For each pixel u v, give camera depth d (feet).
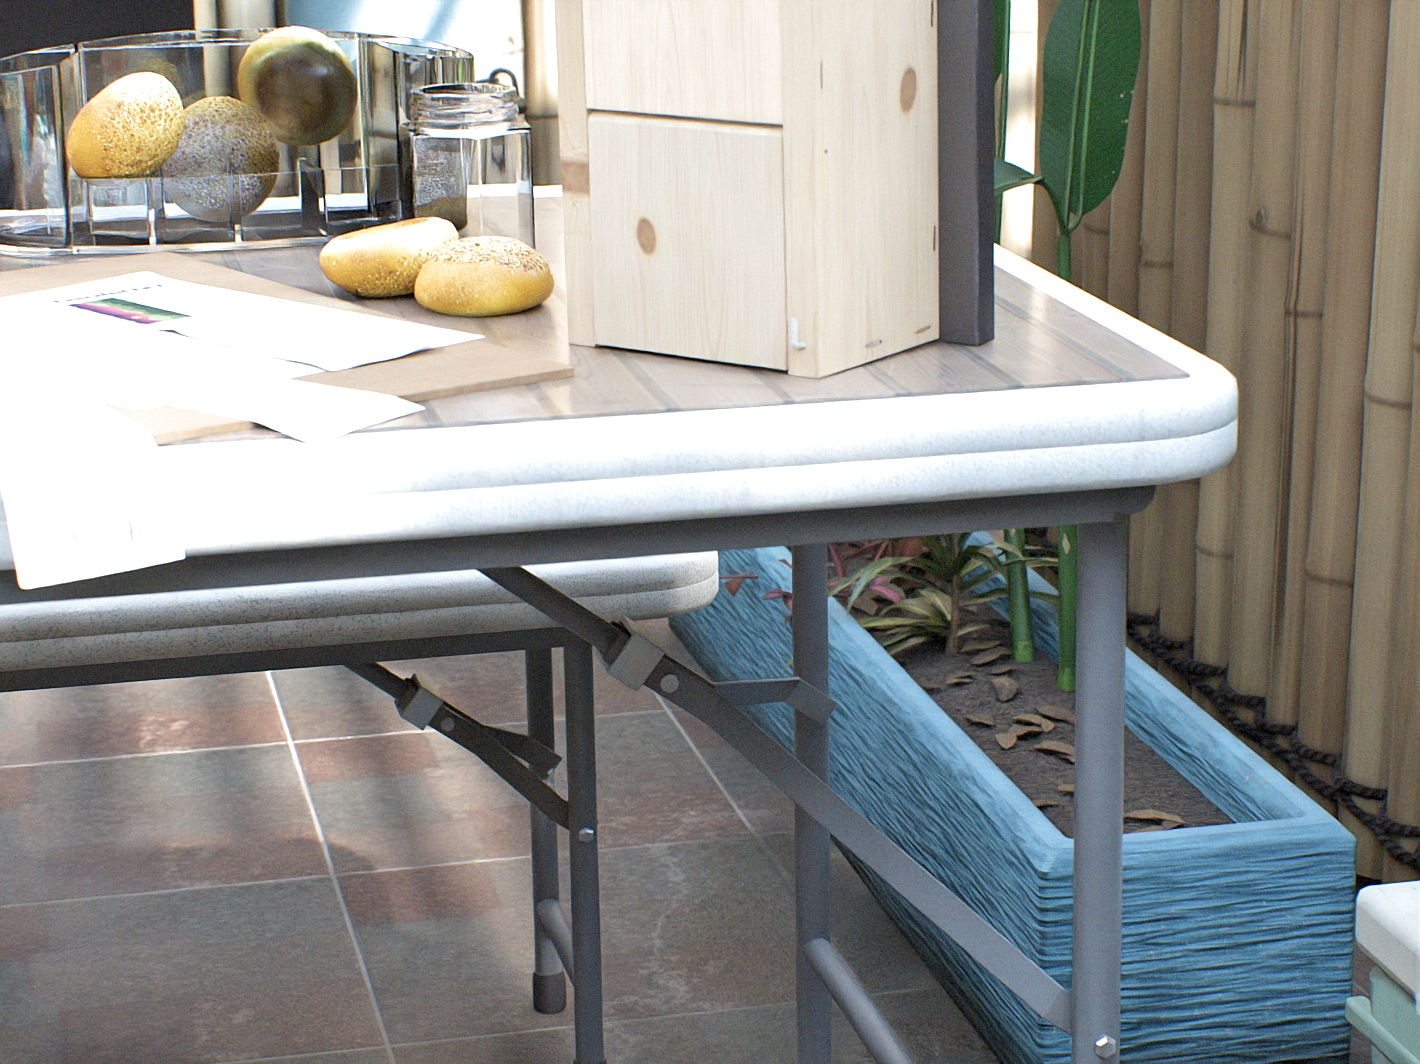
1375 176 9.184
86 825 10.374
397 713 11.434
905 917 9.304
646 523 4.972
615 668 6.140
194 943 9.392
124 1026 8.823
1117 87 9.485
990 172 5.302
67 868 10.002
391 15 12.974
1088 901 5.432
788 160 5.063
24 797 10.644
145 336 5.480
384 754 11.003
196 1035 8.756
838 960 7.346
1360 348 9.346
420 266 5.783
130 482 4.683
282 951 9.321
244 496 4.727
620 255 5.310
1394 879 9.263
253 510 4.735
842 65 5.057
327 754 11.014
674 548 4.992
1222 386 5.101
